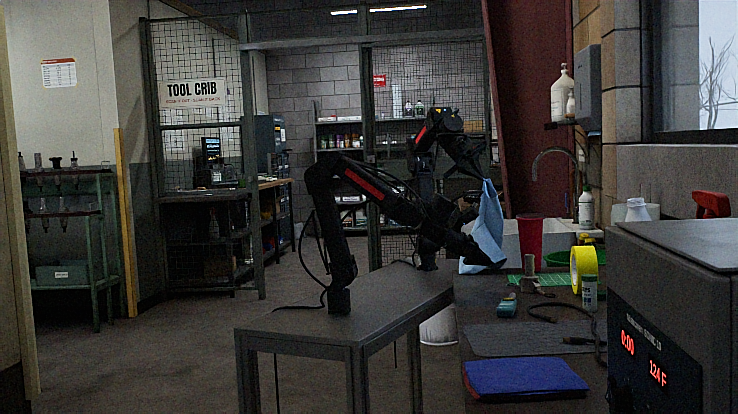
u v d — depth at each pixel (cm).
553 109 326.6
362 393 152.6
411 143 230.7
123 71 535.2
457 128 199.4
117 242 528.7
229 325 496.2
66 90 525.3
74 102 525.6
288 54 976.7
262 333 163.5
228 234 585.3
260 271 576.6
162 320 521.6
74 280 498.6
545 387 103.7
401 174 549.1
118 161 526.1
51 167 534.0
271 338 163.0
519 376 108.9
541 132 374.8
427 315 186.9
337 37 542.8
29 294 334.5
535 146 375.9
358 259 760.6
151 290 570.5
